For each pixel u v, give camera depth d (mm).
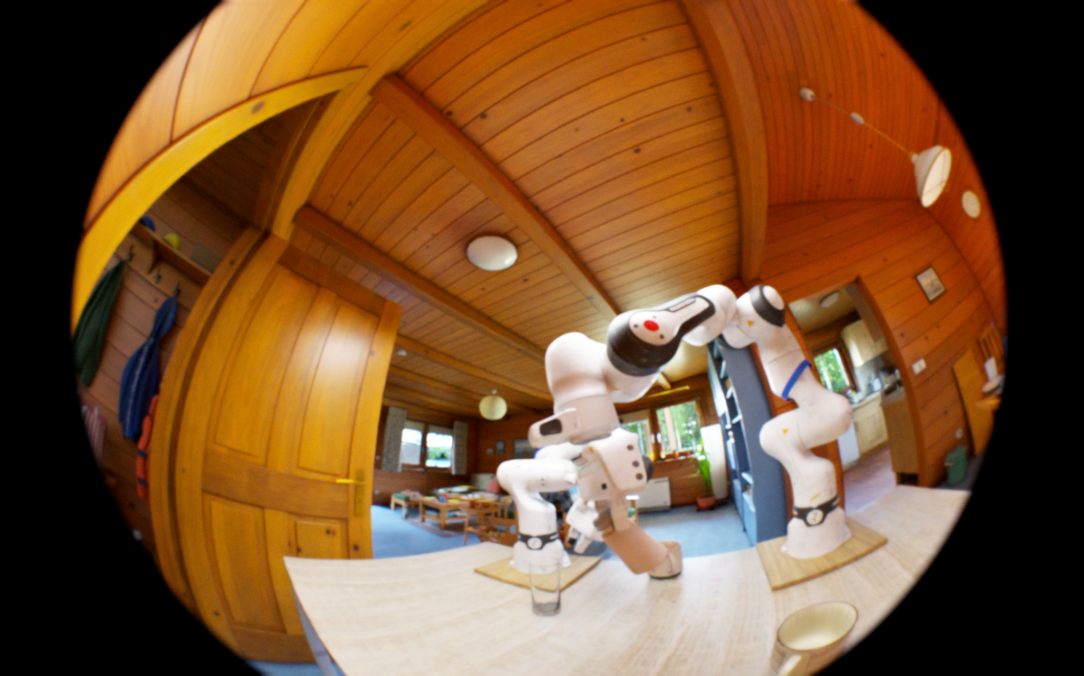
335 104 416
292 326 765
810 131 892
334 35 144
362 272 1599
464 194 1176
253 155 621
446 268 1650
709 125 793
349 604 187
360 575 323
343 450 784
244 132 478
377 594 264
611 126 876
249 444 459
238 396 487
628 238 1474
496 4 375
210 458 294
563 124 877
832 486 234
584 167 1071
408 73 590
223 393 438
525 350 2535
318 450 690
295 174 573
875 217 930
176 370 283
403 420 4650
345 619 134
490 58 594
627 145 954
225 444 374
